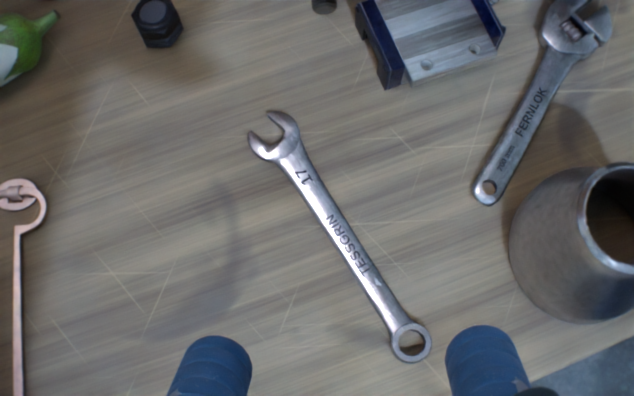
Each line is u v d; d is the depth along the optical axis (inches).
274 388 20.52
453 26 21.96
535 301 20.72
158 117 22.78
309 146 22.48
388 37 21.89
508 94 22.92
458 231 21.73
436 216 21.86
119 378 20.60
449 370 6.11
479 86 23.00
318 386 20.53
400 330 20.51
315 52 23.34
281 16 23.71
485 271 21.39
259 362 20.73
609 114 22.73
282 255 21.57
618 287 18.40
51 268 21.49
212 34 23.55
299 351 20.81
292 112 22.79
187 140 22.56
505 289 21.24
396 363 20.69
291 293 21.26
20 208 21.88
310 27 23.59
